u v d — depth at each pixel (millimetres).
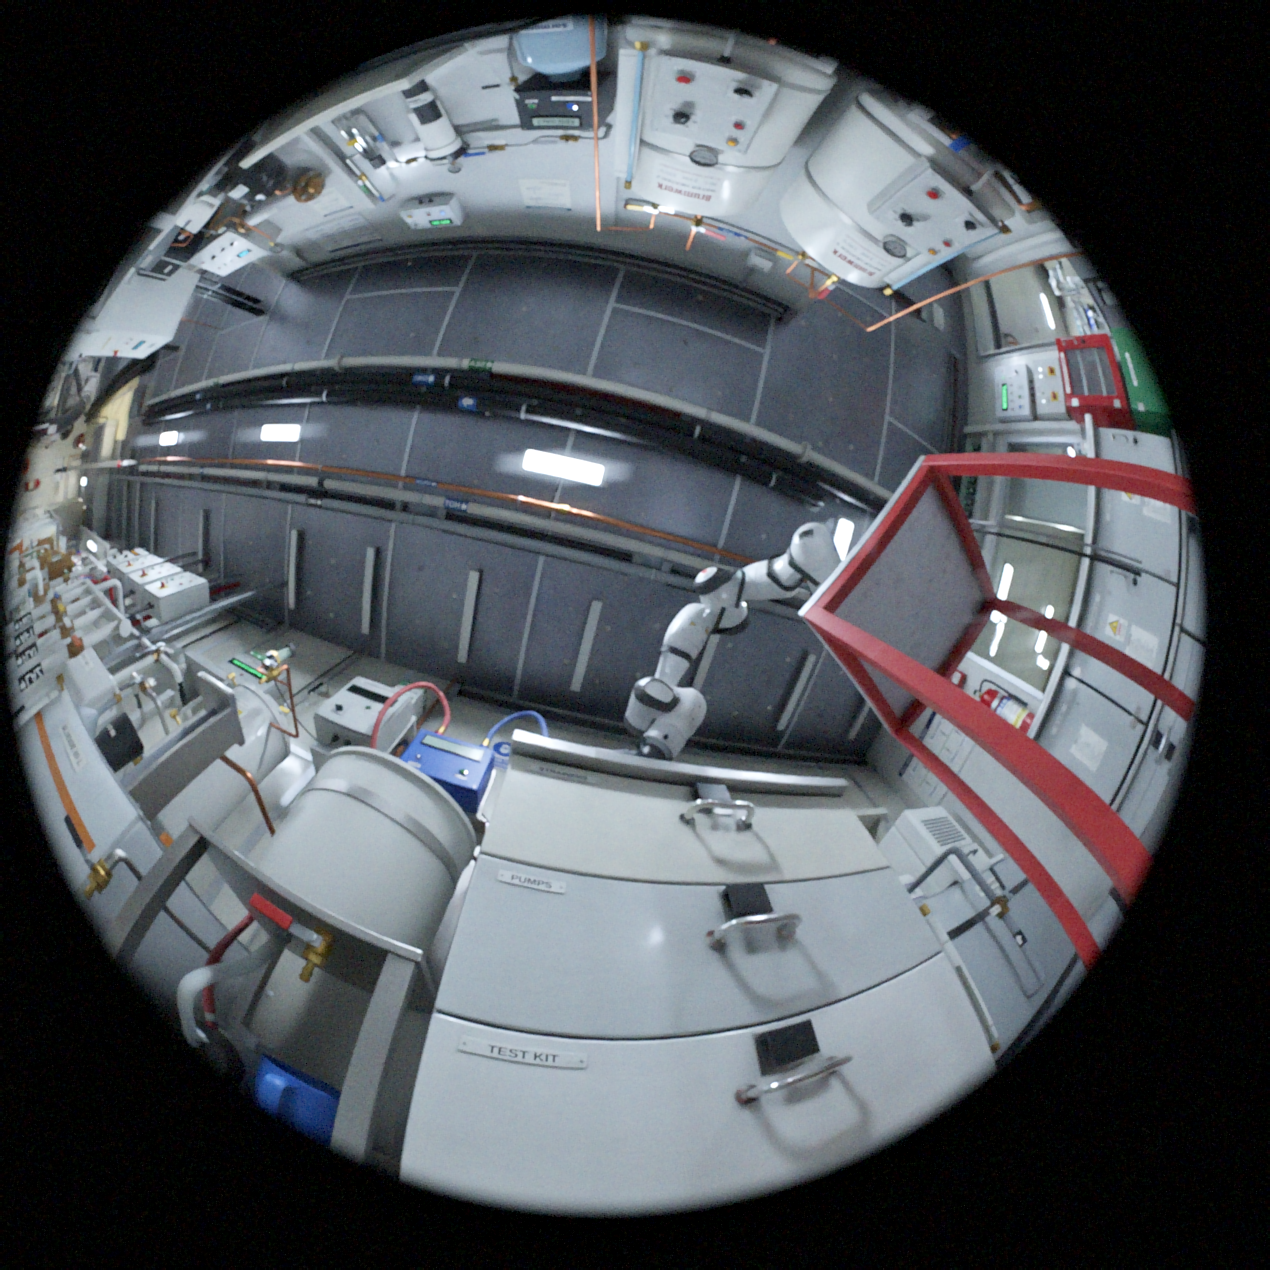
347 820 391
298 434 1497
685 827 525
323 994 349
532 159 573
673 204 522
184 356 1134
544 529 1711
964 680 1442
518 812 482
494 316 1402
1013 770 142
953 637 524
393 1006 170
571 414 1462
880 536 452
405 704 1199
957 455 360
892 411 1501
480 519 1681
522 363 1484
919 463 443
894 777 1787
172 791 264
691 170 379
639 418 1470
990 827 272
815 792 658
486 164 578
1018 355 827
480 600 1803
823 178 296
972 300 1019
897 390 1460
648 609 1820
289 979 329
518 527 1705
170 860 140
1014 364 857
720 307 1389
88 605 294
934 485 447
